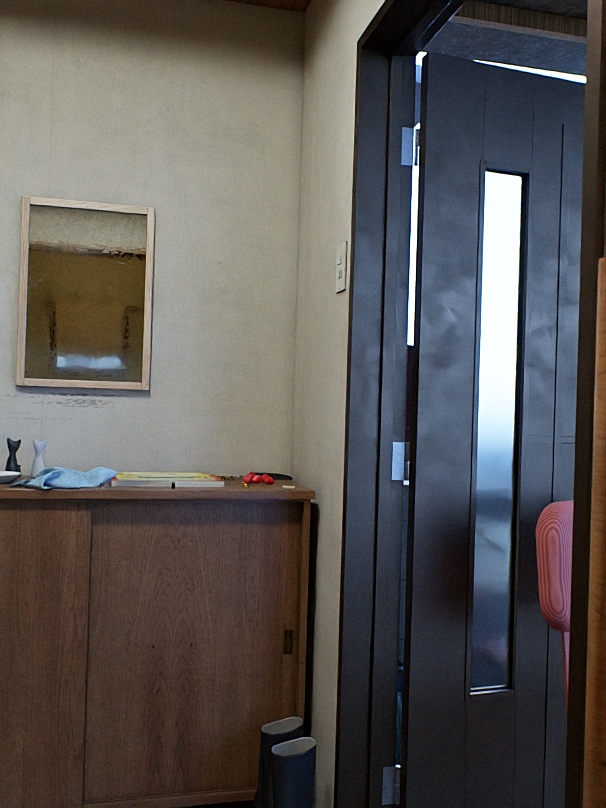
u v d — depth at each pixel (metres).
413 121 1.923
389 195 1.896
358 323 1.889
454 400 1.913
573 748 0.948
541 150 1.993
